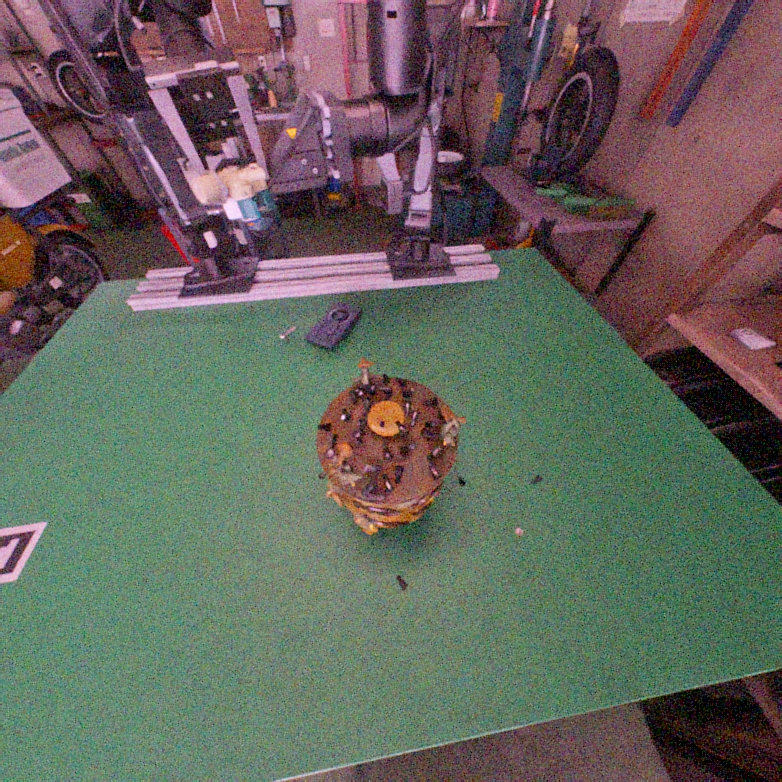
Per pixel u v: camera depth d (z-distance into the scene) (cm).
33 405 57.2
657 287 109.2
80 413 56.0
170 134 241.5
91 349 67.1
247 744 30.0
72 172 255.8
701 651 34.1
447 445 31.8
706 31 86.7
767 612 36.4
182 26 31.8
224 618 36.4
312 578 38.9
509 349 66.1
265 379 61.0
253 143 35.4
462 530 42.5
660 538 41.7
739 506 44.3
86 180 270.7
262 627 35.8
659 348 111.0
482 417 54.7
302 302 78.0
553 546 41.1
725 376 74.1
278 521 43.5
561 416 54.7
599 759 80.7
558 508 44.3
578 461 49.1
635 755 81.1
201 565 40.0
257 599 37.6
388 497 28.6
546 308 75.6
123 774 28.8
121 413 55.9
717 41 79.8
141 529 42.9
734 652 34.1
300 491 46.3
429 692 32.2
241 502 45.2
